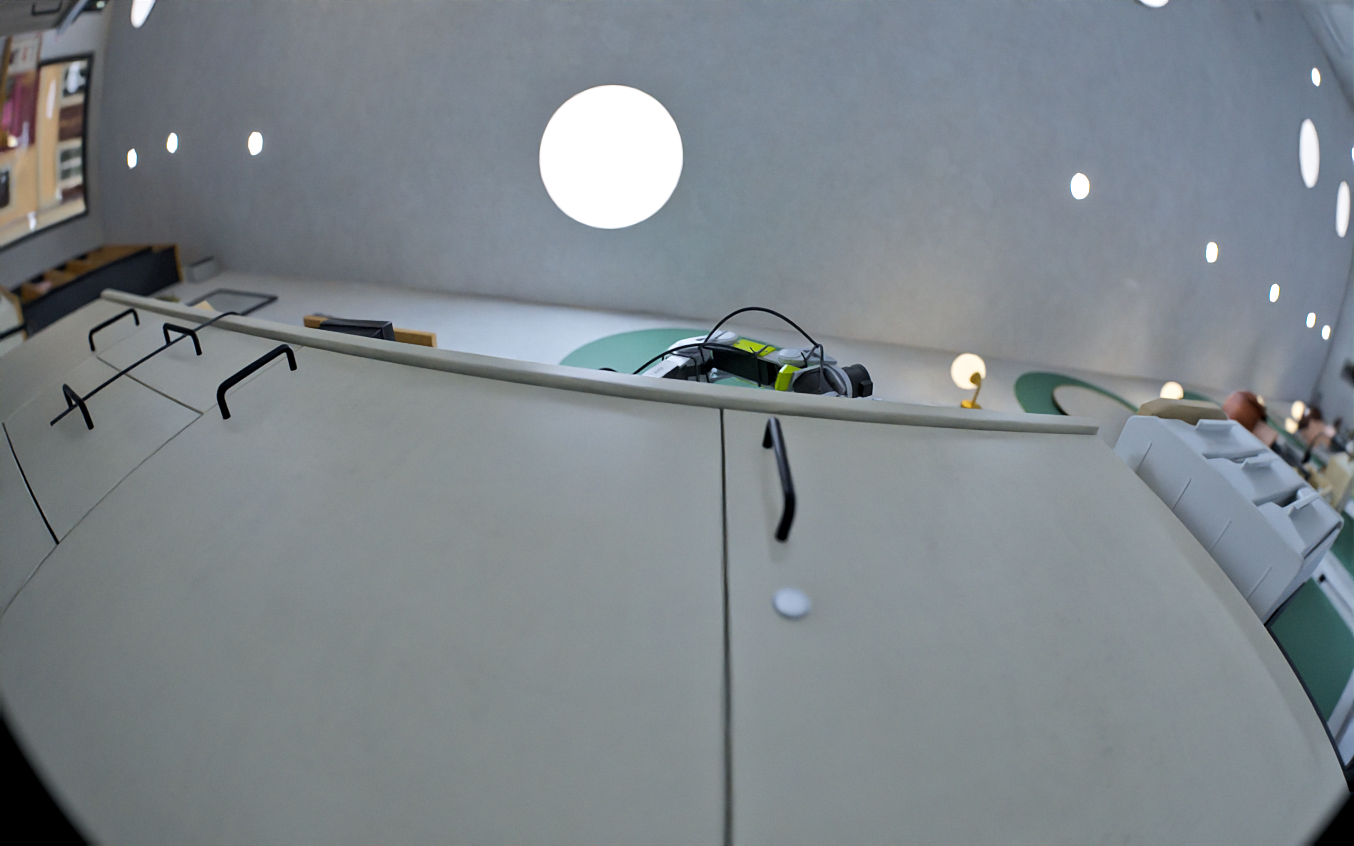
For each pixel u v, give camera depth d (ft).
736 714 0.665
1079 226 5.748
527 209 6.012
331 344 1.680
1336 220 4.267
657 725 0.631
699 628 0.847
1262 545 0.723
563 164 5.661
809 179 5.778
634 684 0.706
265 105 5.134
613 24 5.024
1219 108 4.394
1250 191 4.898
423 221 6.071
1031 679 0.674
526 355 4.900
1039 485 1.370
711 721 0.648
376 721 0.492
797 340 6.268
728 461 1.410
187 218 5.859
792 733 0.628
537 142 5.650
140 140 4.909
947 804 0.450
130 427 0.805
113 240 5.898
